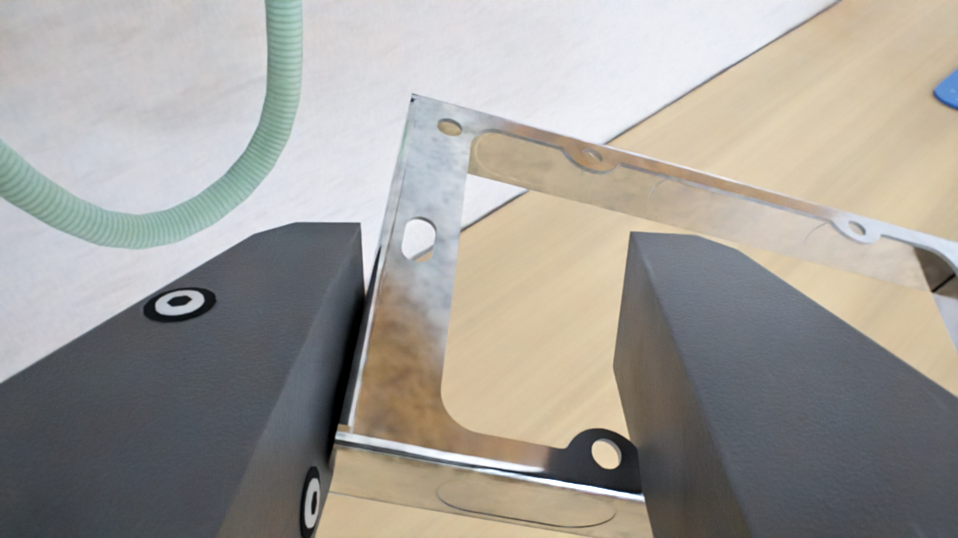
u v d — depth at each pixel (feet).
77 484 0.185
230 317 0.264
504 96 0.958
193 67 0.624
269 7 0.463
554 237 1.034
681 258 0.320
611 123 1.203
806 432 0.212
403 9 0.755
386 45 0.766
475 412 0.820
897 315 0.933
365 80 0.772
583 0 0.965
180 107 0.636
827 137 1.224
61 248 0.629
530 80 0.979
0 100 0.529
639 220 1.062
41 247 0.615
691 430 0.230
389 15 0.746
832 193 1.114
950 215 1.080
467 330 0.907
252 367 0.235
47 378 0.227
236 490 0.184
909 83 1.359
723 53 1.361
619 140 1.209
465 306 0.936
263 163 0.516
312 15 0.681
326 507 0.735
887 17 1.561
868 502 0.186
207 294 0.278
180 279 0.291
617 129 1.229
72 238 0.631
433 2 0.779
